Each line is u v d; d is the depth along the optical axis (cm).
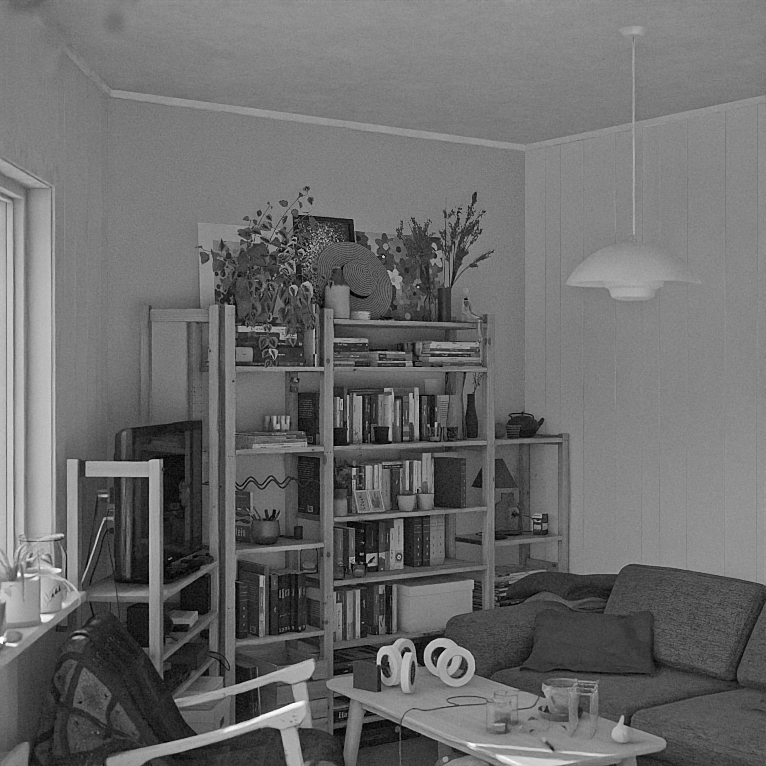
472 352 582.4
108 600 425.2
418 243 578.3
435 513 566.3
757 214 526.3
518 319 635.1
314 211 567.5
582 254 605.7
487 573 583.4
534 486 632.5
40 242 420.6
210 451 505.1
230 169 543.6
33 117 399.1
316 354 532.0
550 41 437.6
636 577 527.6
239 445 512.1
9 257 415.5
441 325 567.6
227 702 496.9
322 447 532.8
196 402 529.5
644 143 574.7
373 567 562.6
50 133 420.6
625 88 509.5
